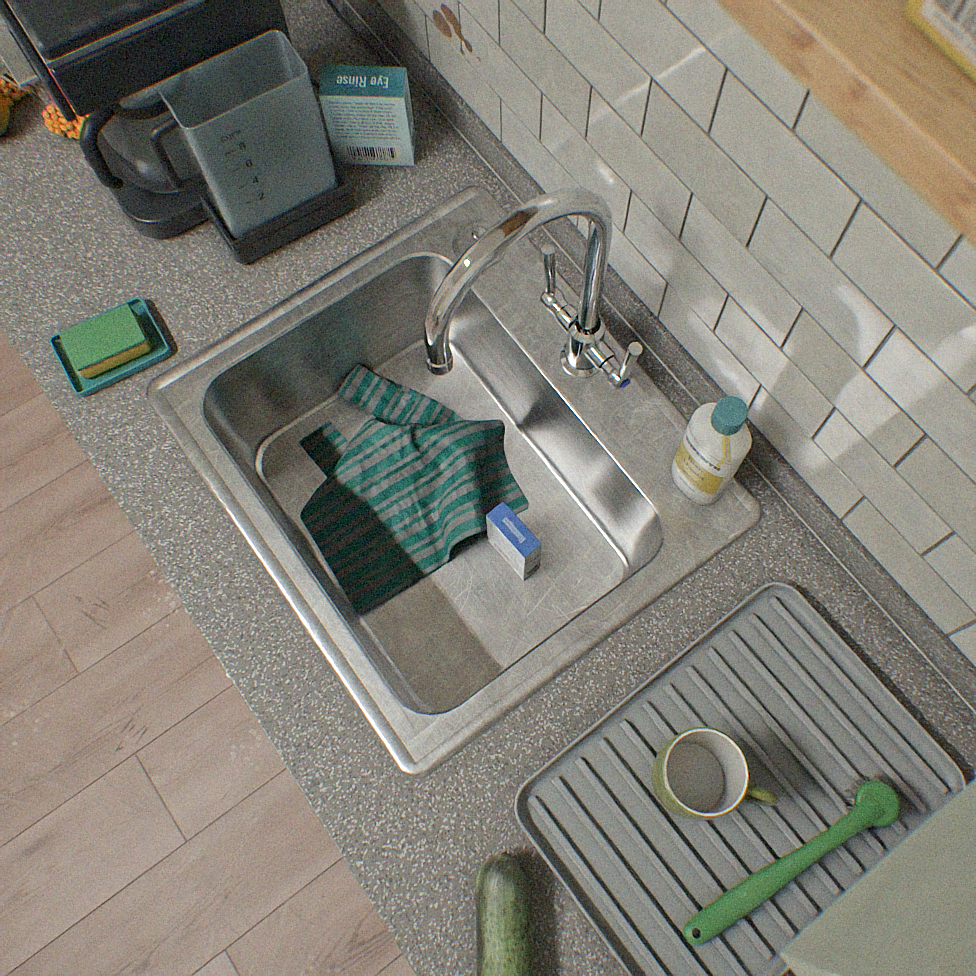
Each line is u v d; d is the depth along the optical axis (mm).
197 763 1886
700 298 1015
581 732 1017
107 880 1816
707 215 914
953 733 1019
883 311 781
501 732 1017
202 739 1901
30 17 934
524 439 1327
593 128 998
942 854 469
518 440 1326
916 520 919
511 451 1321
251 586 1070
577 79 970
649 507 1114
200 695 1930
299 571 1074
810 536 1091
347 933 1785
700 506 1101
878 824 946
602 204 869
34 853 1833
